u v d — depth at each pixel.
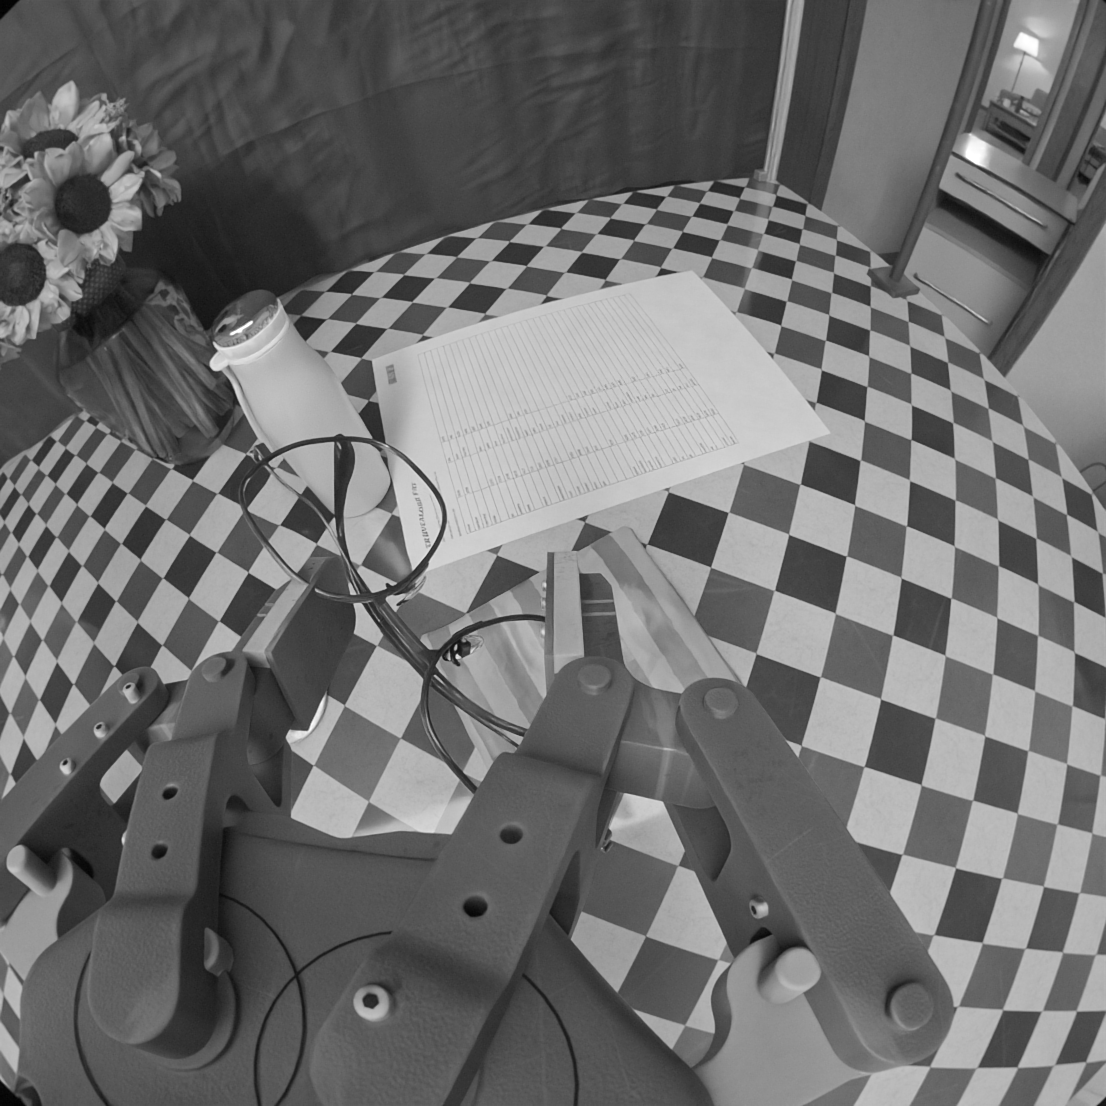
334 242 0.620
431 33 0.411
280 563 0.102
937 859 0.280
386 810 0.338
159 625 0.420
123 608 0.432
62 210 0.201
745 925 0.052
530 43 0.462
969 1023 0.207
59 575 0.463
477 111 0.525
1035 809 0.279
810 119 1.105
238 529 0.462
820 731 0.339
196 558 0.452
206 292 0.600
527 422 0.488
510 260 0.627
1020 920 0.238
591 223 0.661
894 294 0.550
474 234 0.672
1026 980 0.210
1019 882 0.254
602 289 0.579
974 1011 0.211
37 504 0.529
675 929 0.286
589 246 0.630
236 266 0.587
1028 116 3.027
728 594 0.395
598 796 0.061
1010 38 3.049
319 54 0.383
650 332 0.537
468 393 0.513
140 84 0.305
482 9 0.399
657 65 0.524
